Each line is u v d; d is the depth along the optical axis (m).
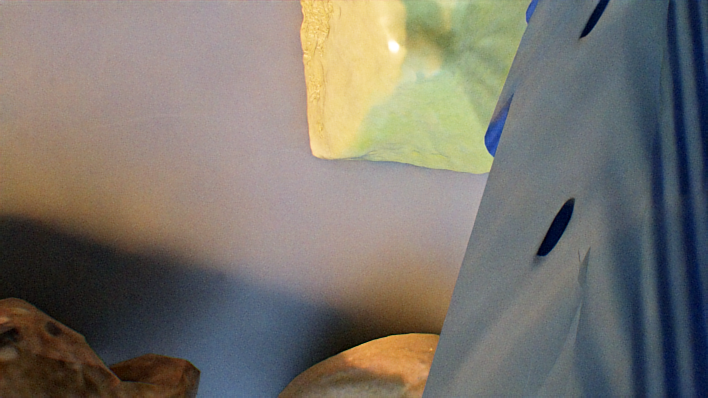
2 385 0.163
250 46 0.176
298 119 0.176
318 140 0.172
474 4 0.148
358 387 0.169
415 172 0.174
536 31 0.056
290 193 0.178
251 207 0.180
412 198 0.175
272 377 0.183
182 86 0.179
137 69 0.179
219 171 0.180
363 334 0.179
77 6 0.180
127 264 0.184
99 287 0.186
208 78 0.178
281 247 0.180
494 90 0.158
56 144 0.184
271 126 0.177
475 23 0.149
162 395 0.167
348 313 0.179
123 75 0.180
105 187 0.183
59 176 0.184
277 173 0.178
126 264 0.184
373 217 0.177
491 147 0.055
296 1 0.174
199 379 0.175
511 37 0.157
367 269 0.178
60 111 0.183
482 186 0.173
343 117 0.162
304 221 0.178
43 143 0.184
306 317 0.181
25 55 0.182
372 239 0.177
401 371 0.168
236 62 0.177
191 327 0.184
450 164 0.170
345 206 0.177
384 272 0.177
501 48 0.156
